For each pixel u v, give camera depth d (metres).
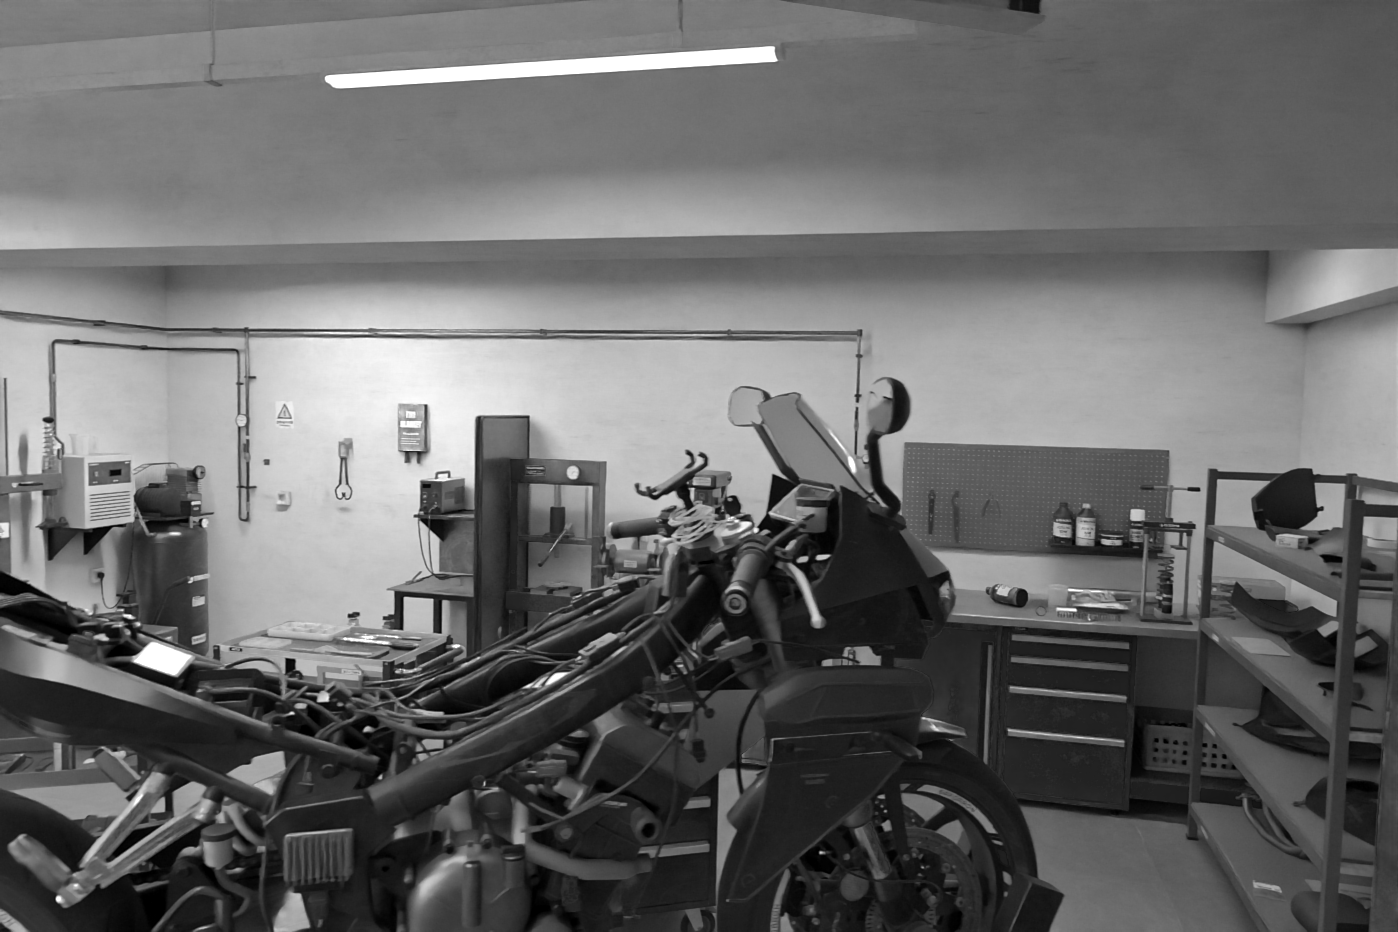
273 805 1.321
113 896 1.372
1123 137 2.799
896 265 5.304
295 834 1.307
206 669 1.481
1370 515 2.744
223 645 3.837
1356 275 3.786
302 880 1.293
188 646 6.080
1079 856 4.179
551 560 5.885
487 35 3.241
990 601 4.982
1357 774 3.517
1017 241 3.069
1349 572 2.761
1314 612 4.089
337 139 3.395
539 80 3.207
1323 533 3.681
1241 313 4.915
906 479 5.335
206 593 6.210
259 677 1.434
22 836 1.218
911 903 1.635
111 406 6.043
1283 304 4.618
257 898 1.468
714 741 1.840
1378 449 3.990
